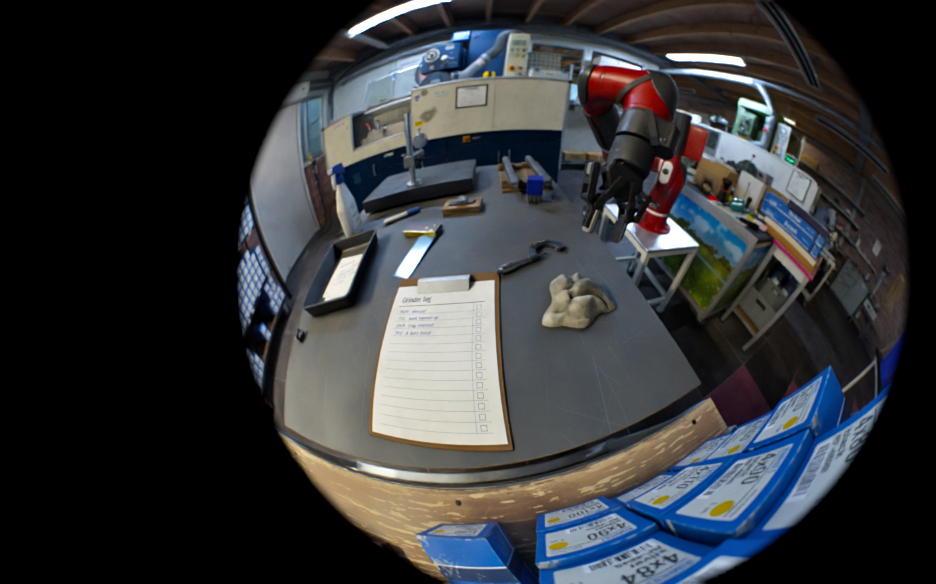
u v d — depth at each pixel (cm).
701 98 444.0
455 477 44.2
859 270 135.0
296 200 94.4
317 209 150.8
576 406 25.1
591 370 29.4
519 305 36.6
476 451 18.1
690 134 74.5
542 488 16.5
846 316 161.9
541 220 58.7
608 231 216.3
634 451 21.2
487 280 39.5
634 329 35.7
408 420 17.9
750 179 119.6
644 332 35.4
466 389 23.9
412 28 82.7
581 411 24.6
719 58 143.2
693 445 21.1
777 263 148.7
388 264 38.5
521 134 195.6
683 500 7.3
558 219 60.2
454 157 182.9
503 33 123.6
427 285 34.9
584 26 192.7
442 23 112.4
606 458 20.9
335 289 28.3
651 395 26.9
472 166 75.2
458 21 122.8
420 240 45.2
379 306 30.2
